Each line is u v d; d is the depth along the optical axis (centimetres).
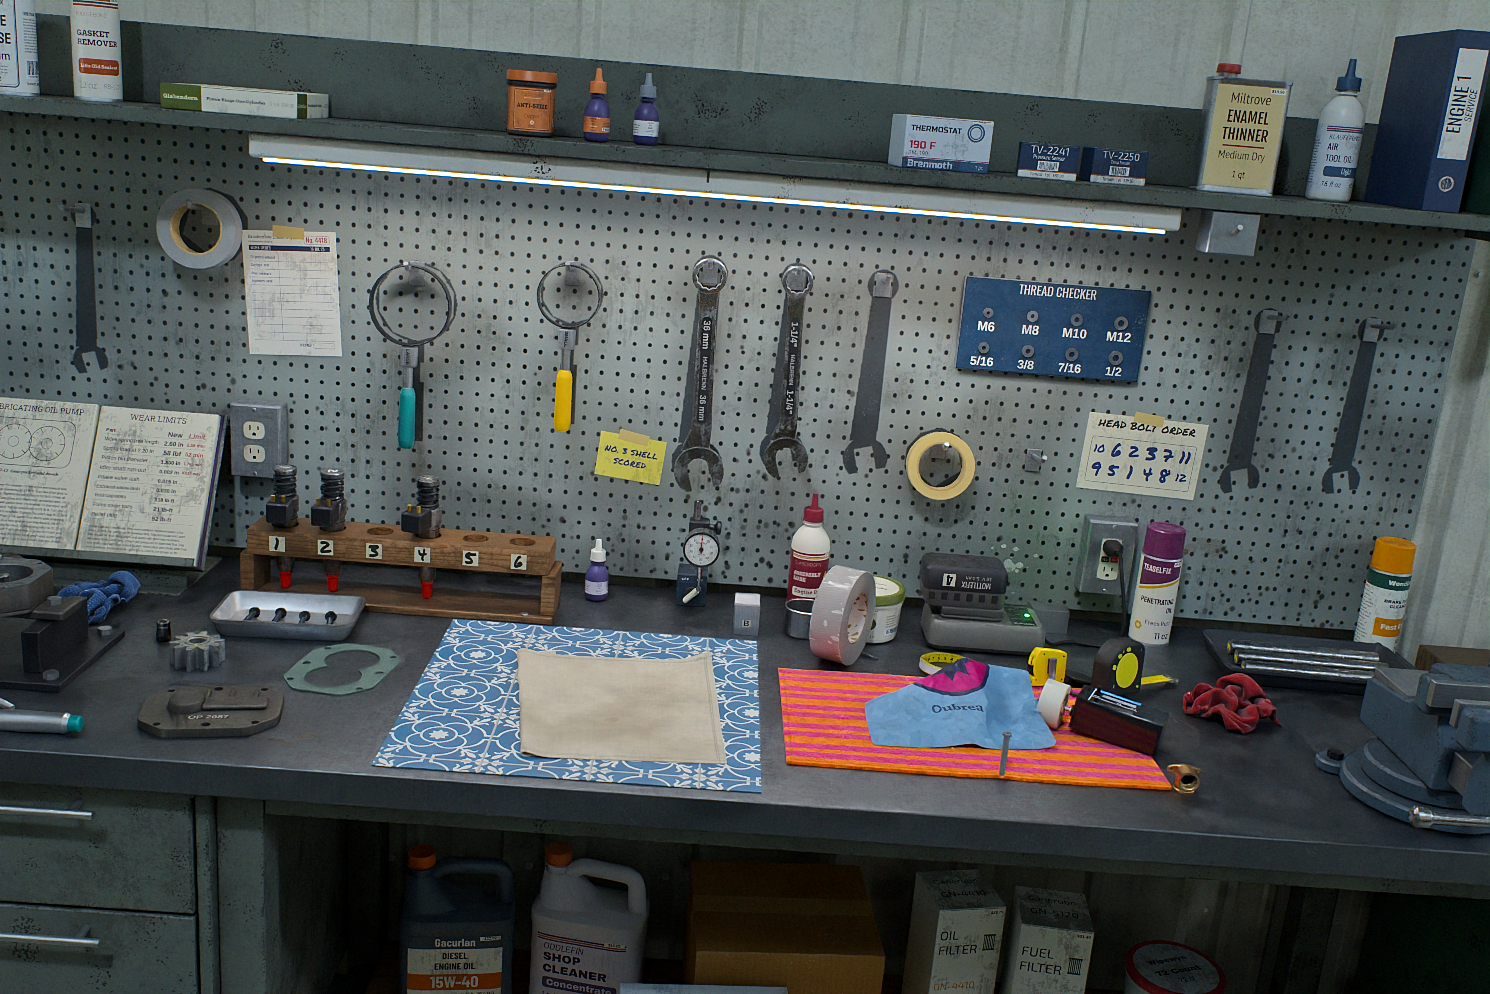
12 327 223.4
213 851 172.6
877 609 217.1
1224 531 232.9
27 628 181.6
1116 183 206.7
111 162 216.4
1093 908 256.3
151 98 214.2
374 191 217.7
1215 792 178.3
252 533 213.0
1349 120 200.9
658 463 229.5
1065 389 226.3
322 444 228.7
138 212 218.5
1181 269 221.1
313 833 218.2
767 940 218.8
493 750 173.3
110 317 223.0
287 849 204.6
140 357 224.7
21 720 167.5
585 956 227.3
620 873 227.3
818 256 220.5
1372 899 255.9
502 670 197.4
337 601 212.9
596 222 219.0
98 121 214.8
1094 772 180.2
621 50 217.3
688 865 253.8
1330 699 212.1
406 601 217.8
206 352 224.5
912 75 216.5
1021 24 215.9
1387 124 211.6
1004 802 171.1
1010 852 174.2
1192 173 209.6
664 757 174.9
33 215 218.6
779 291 222.0
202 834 170.6
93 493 219.7
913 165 201.3
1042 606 231.0
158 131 215.2
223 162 216.5
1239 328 223.7
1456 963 223.5
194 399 226.6
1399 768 178.0
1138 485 230.6
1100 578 230.4
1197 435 228.3
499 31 216.5
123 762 164.7
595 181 197.9
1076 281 221.6
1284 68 217.8
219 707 175.6
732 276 221.3
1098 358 223.8
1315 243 220.0
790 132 215.7
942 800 170.3
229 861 173.9
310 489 230.7
